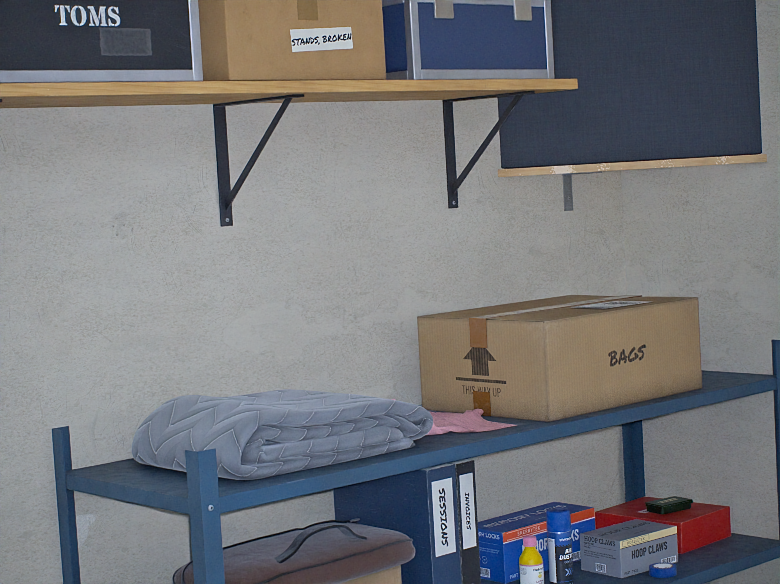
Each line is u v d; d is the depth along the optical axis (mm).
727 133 3660
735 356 3769
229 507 2619
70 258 2962
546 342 3159
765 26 3624
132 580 3061
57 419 2949
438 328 3372
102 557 3016
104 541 3019
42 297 2925
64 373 2957
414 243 3526
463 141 3619
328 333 3369
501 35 3285
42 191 2921
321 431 2831
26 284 2903
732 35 3643
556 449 3838
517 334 3208
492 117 3679
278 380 3284
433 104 3557
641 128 3671
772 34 3612
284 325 3292
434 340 3384
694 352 3480
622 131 3674
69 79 2620
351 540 2906
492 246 3685
